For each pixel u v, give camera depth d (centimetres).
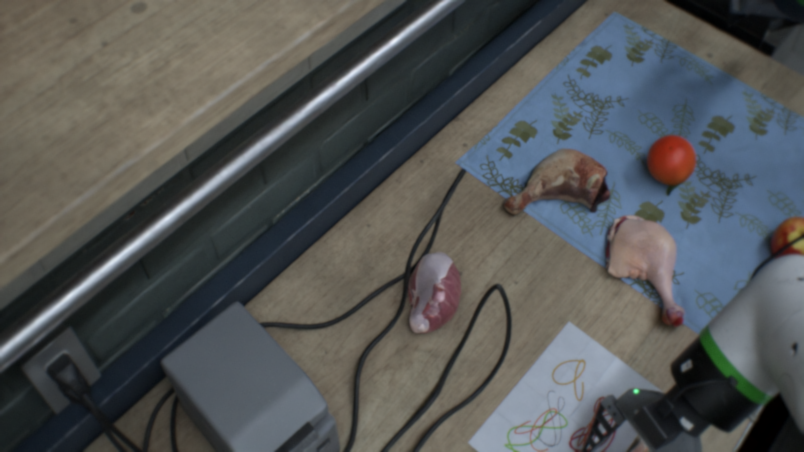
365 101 122.5
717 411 83.8
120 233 93.9
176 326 108.0
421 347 111.6
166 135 50.6
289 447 90.5
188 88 53.1
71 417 100.0
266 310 115.3
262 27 56.8
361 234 123.3
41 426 99.2
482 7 135.0
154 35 56.4
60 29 57.0
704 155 132.6
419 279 113.5
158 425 104.7
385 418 105.3
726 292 116.4
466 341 112.1
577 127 136.5
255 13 57.7
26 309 87.9
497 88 142.4
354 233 123.5
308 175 120.2
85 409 91.0
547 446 102.7
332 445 98.3
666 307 112.4
